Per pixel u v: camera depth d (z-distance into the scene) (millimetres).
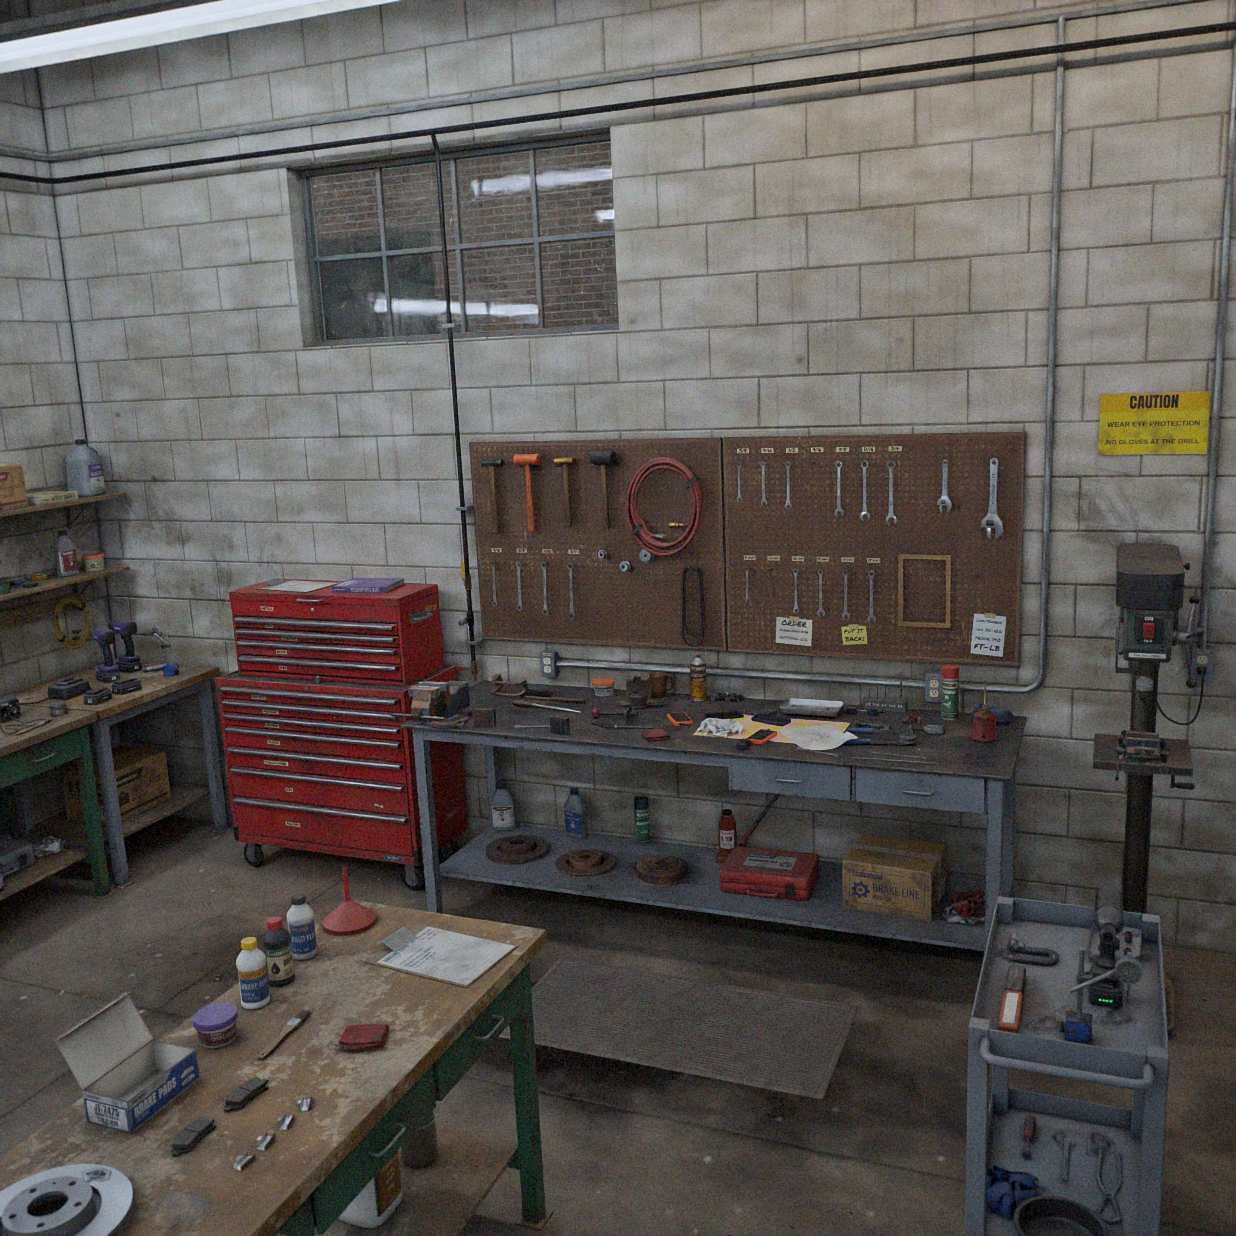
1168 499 4378
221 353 5835
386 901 5430
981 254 4446
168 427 6053
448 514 5540
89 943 5158
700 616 5144
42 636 6063
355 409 5612
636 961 4788
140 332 5995
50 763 5279
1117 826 4689
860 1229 3280
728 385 4911
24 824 5879
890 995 4451
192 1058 2585
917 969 4627
